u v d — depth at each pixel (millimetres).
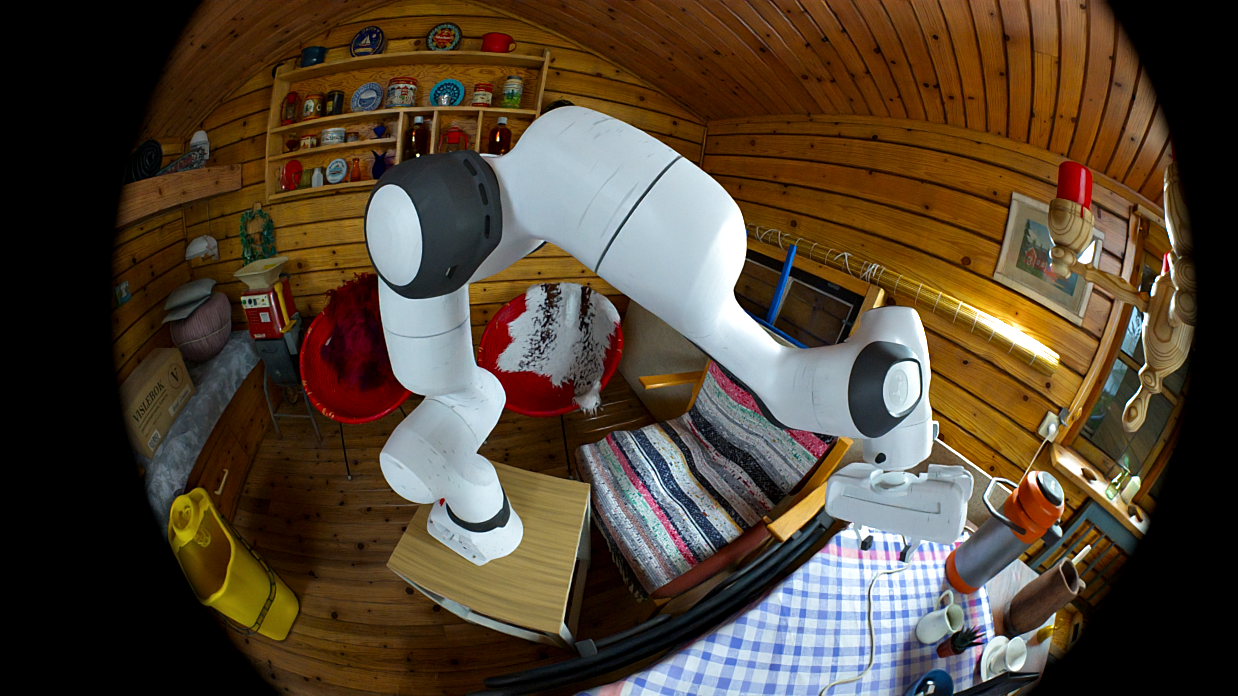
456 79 1095
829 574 355
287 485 551
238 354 563
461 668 340
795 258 1298
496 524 410
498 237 175
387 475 237
